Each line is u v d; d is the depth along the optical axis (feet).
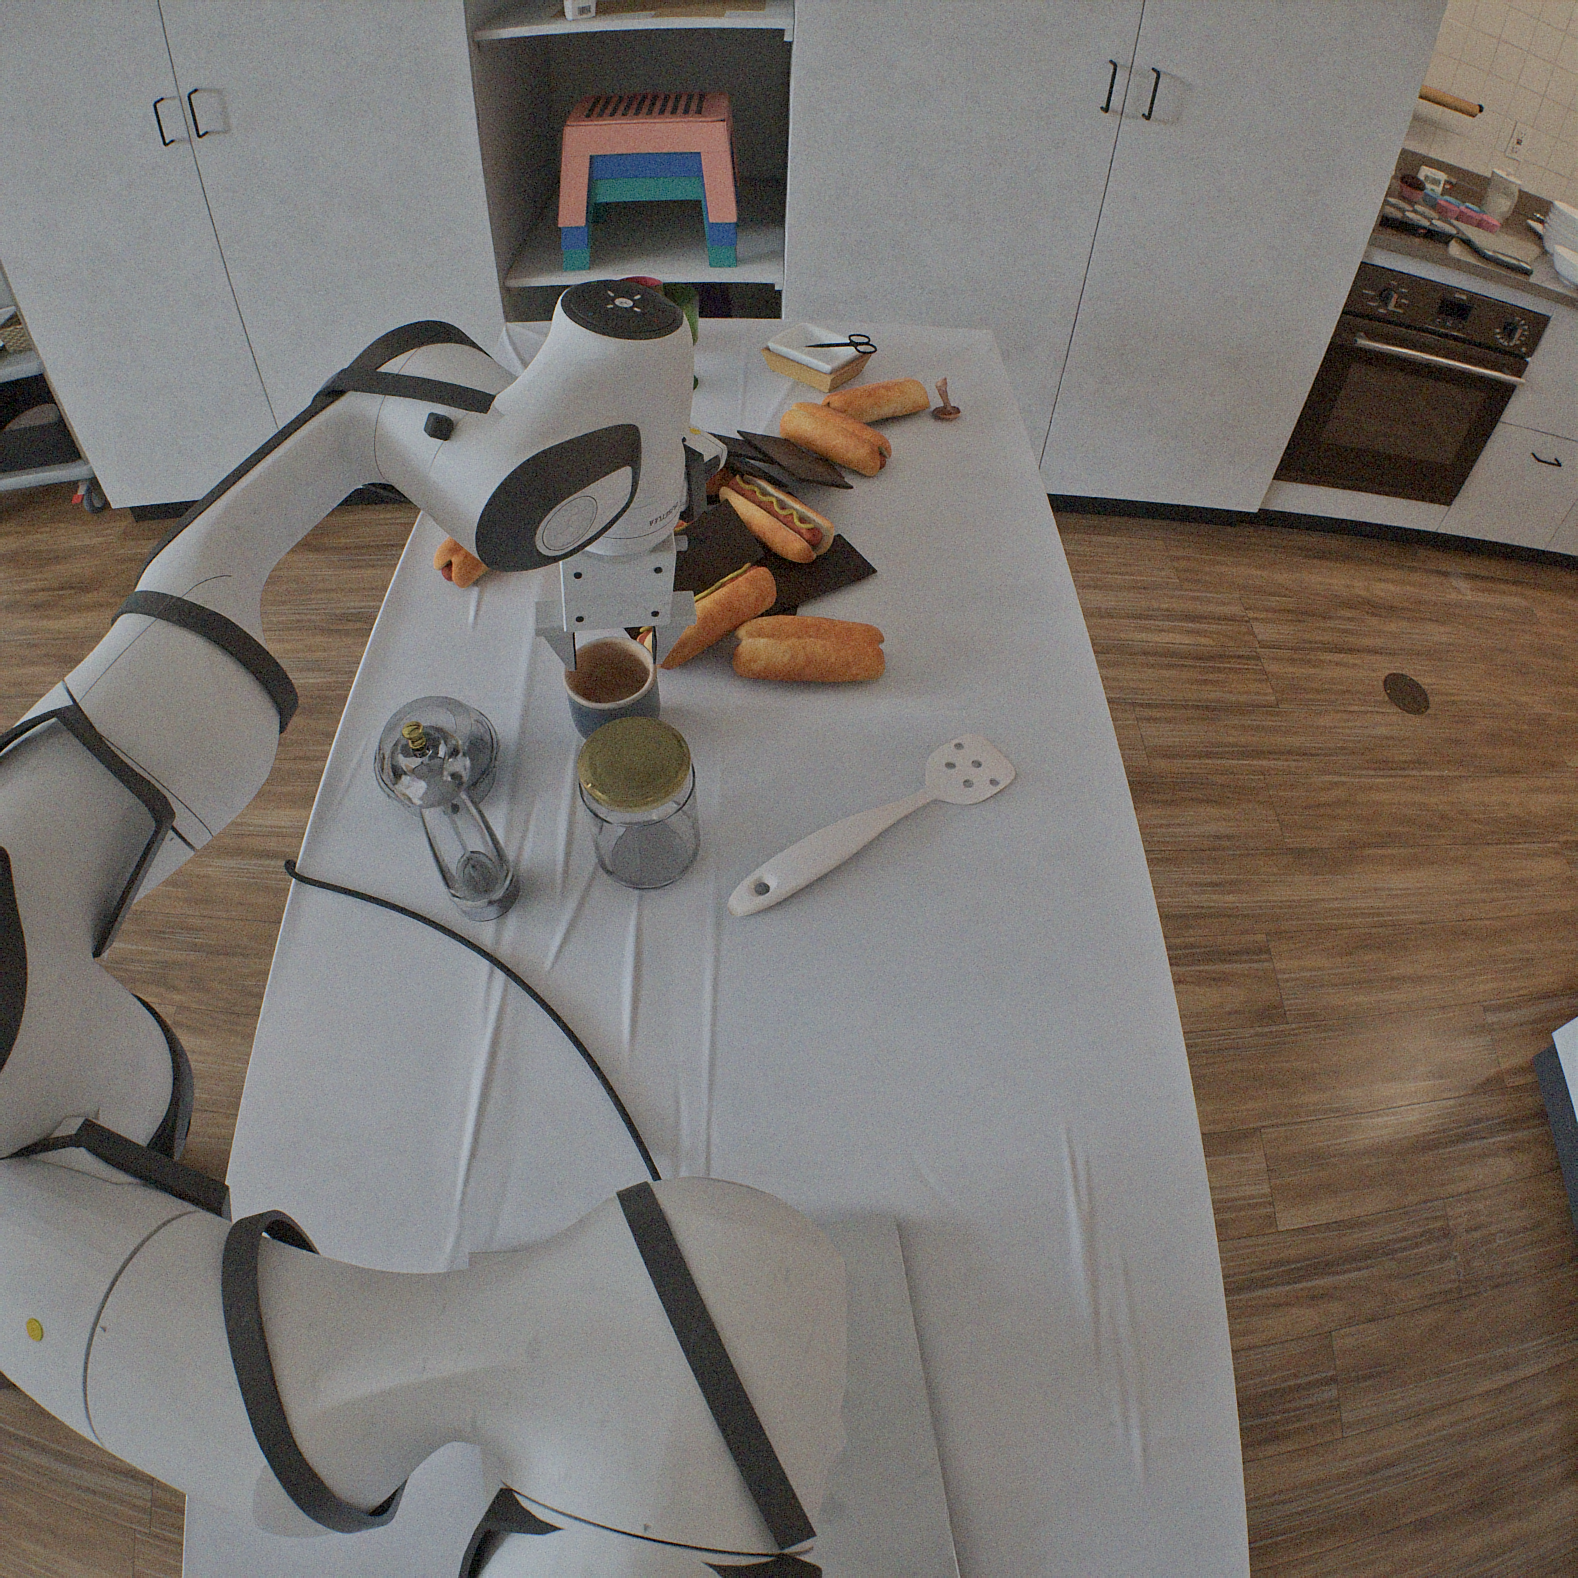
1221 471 7.061
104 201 4.779
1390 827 5.915
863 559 3.447
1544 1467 3.308
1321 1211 4.369
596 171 5.384
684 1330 0.849
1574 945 5.353
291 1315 0.828
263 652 1.347
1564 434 6.473
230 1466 0.705
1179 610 7.069
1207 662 6.749
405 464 1.608
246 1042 4.697
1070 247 5.605
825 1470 0.871
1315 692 6.636
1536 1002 5.098
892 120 4.944
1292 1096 4.779
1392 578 7.550
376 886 2.599
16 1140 0.908
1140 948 2.589
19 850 1.065
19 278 5.079
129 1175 0.977
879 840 2.776
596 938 2.547
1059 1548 1.638
